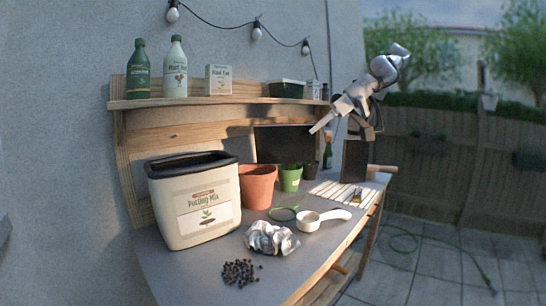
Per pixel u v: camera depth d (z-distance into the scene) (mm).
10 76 182
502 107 1619
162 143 577
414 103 2877
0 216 121
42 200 302
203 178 468
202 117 713
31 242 244
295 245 469
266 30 850
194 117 689
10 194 200
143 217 527
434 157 1554
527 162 659
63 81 336
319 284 924
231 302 300
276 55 951
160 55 557
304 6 1076
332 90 1382
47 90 299
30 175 272
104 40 407
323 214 562
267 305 296
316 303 790
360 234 1676
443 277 872
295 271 389
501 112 1640
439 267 984
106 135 467
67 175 375
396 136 1843
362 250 1442
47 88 298
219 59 727
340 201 717
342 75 1531
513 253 624
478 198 1185
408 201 1766
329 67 1356
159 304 264
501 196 969
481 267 750
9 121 203
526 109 1216
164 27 543
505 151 928
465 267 849
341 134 1610
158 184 398
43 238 286
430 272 975
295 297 402
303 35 1095
